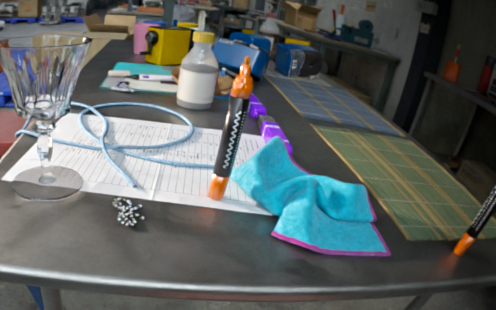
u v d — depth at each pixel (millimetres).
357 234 316
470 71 1445
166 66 849
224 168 332
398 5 2069
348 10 2918
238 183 376
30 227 304
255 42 817
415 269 274
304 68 878
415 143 583
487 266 271
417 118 1521
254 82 805
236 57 755
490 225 340
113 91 647
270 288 260
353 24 2872
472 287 262
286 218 314
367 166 454
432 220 344
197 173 402
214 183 346
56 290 457
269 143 396
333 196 341
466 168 1251
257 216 339
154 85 687
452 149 1702
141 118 536
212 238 308
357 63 2904
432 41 1658
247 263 282
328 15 3387
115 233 306
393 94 2367
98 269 268
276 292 260
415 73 1878
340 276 270
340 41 2309
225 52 766
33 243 287
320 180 352
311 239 296
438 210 365
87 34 2278
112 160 404
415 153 528
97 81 702
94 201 344
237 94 287
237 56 753
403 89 2044
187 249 294
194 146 462
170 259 283
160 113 560
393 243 309
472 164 1229
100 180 376
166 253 288
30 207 329
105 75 747
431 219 346
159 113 560
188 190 370
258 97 693
